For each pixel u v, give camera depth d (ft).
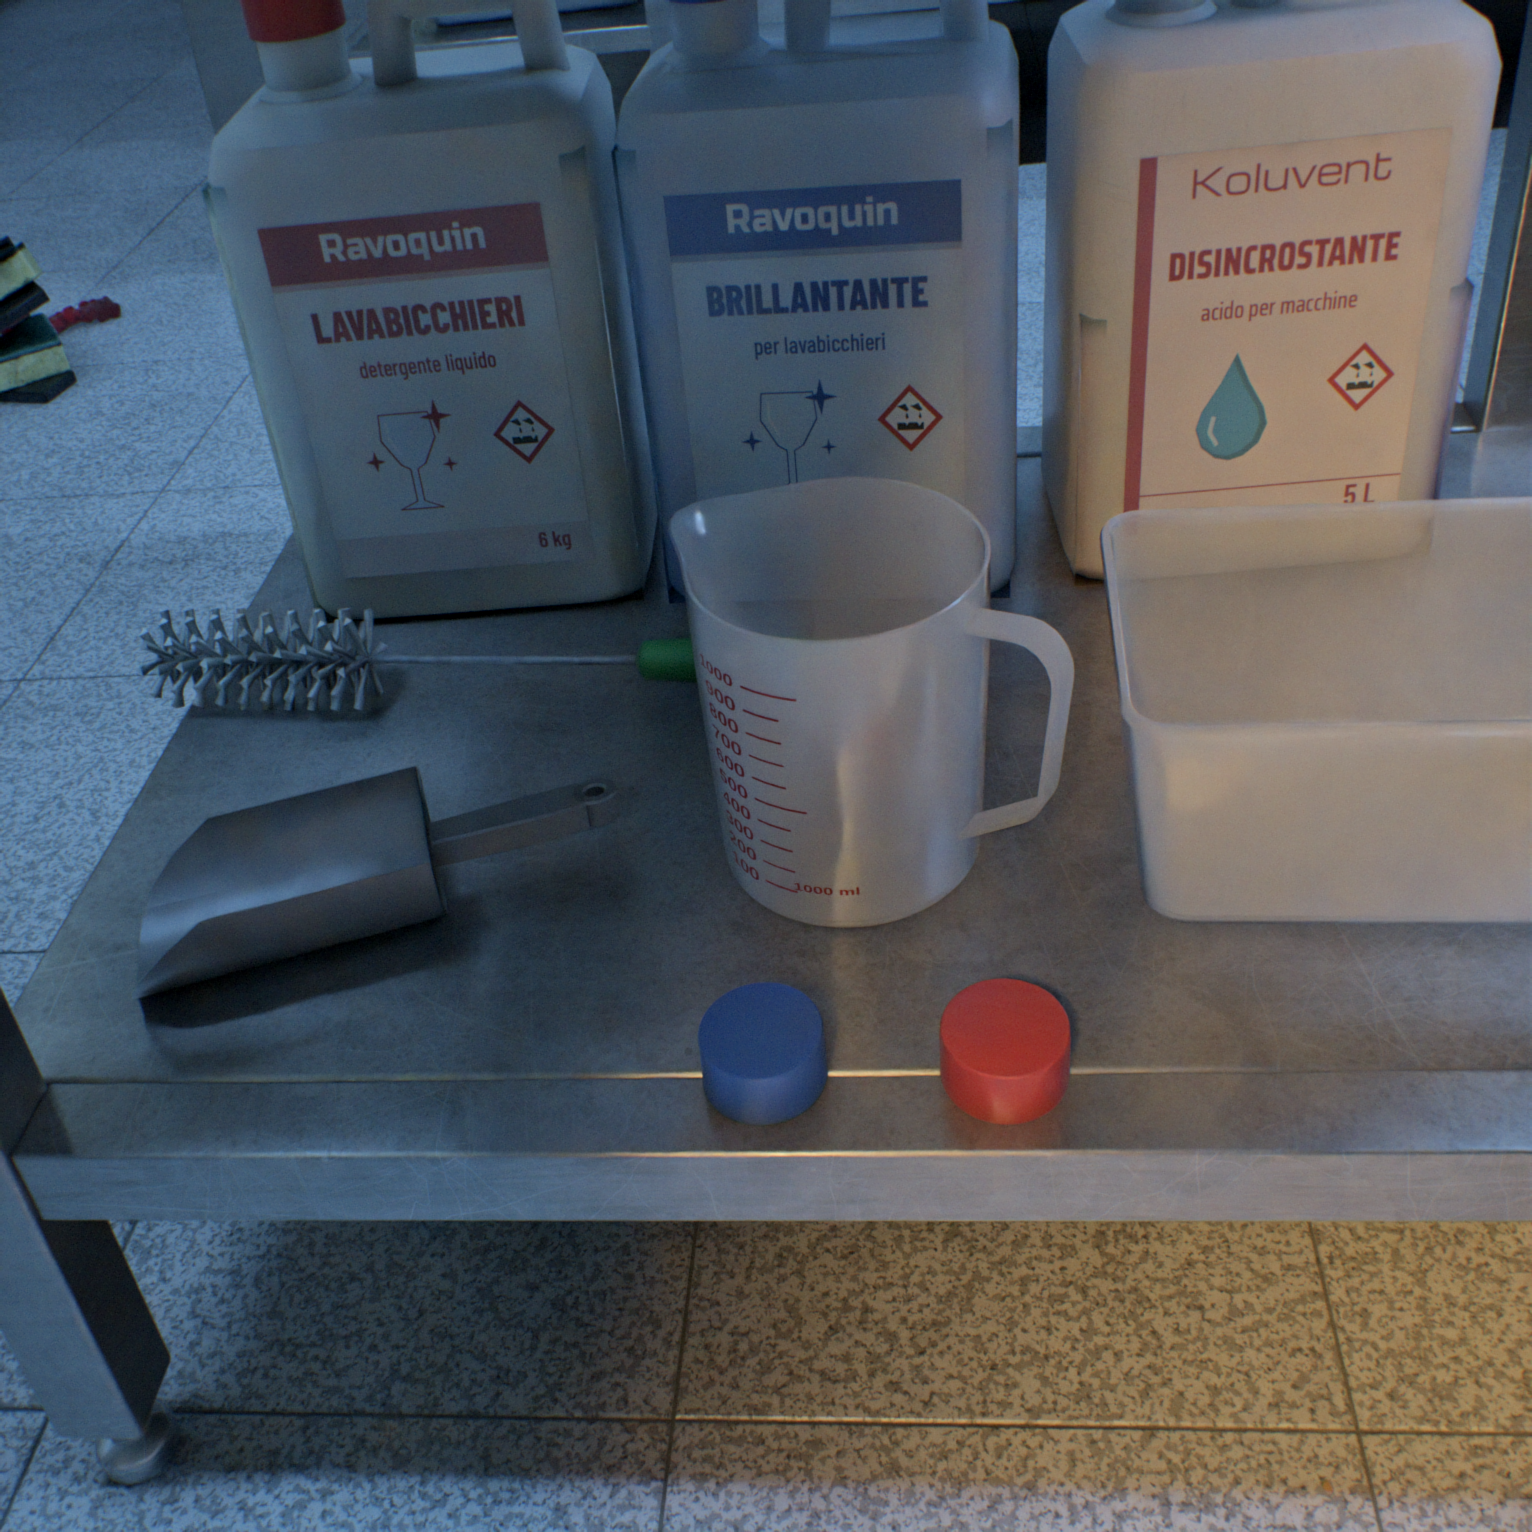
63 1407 2.268
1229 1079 1.897
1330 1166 1.816
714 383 2.581
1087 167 2.392
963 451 2.589
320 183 2.455
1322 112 2.308
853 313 2.486
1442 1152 1.792
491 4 2.490
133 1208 2.029
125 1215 2.038
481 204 2.466
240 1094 2.035
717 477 2.673
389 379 2.625
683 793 2.425
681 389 2.597
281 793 2.527
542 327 2.570
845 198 2.390
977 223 2.391
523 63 2.576
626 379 2.709
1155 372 2.524
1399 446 2.589
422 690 2.716
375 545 2.795
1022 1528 2.199
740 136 2.366
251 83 2.877
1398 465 2.608
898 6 5.874
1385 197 2.372
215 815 2.499
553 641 2.795
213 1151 1.966
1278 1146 1.816
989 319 2.475
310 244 2.506
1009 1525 2.204
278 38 2.477
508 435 2.674
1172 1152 1.826
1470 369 3.098
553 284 2.533
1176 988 2.017
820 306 2.487
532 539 2.781
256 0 2.454
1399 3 2.346
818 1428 2.342
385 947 2.223
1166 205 2.381
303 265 2.524
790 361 2.543
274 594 3.020
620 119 2.432
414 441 2.685
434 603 2.859
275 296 2.553
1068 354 2.597
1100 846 2.239
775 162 2.375
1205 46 2.306
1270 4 2.408
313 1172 1.962
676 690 2.641
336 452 2.700
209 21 2.823
